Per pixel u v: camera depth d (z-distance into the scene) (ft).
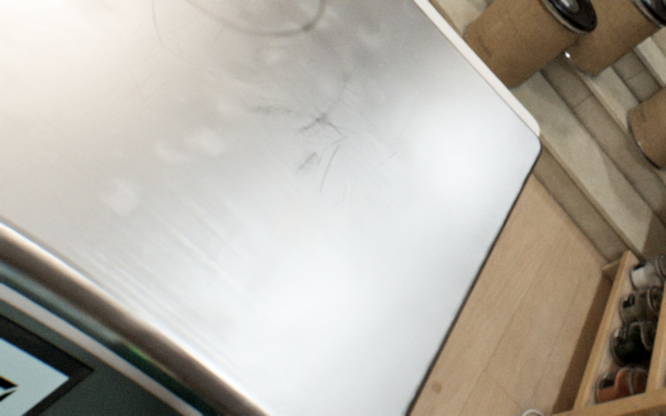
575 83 6.524
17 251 0.354
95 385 0.391
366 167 0.663
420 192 0.716
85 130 0.420
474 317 4.023
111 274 0.379
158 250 0.410
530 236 5.289
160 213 0.426
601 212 5.821
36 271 0.356
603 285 5.741
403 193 0.689
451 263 0.679
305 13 0.735
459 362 3.621
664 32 7.827
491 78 1.840
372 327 0.525
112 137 0.432
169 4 0.552
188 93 0.512
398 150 0.732
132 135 0.445
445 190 0.760
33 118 0.400
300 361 0.445
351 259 0.559
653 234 6.355
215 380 0.390
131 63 0.481
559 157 5.768
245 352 0.415
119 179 0.418
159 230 0.418
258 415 0.398
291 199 0.542
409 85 0.842
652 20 5.760
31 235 0.361
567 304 5.044
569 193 5.967
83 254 0.374
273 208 0.518
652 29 5.921
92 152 0.414
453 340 3.712
